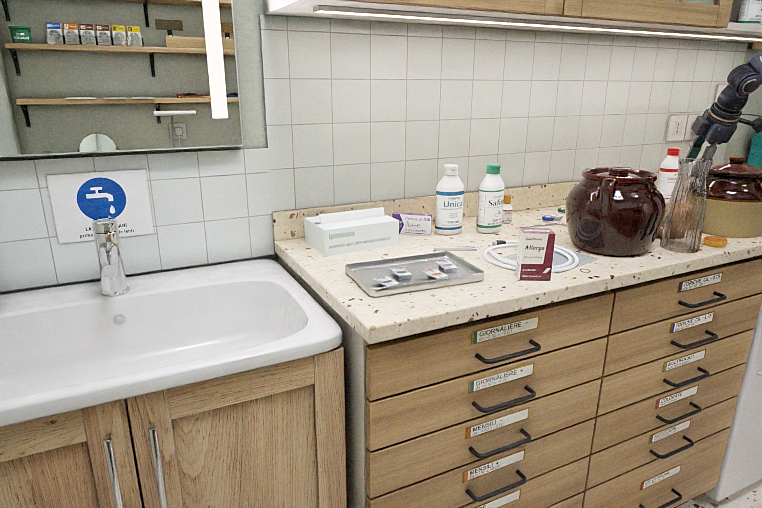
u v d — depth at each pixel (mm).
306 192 1286
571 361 1109
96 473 783
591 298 1082
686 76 1769
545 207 1638
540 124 1550
